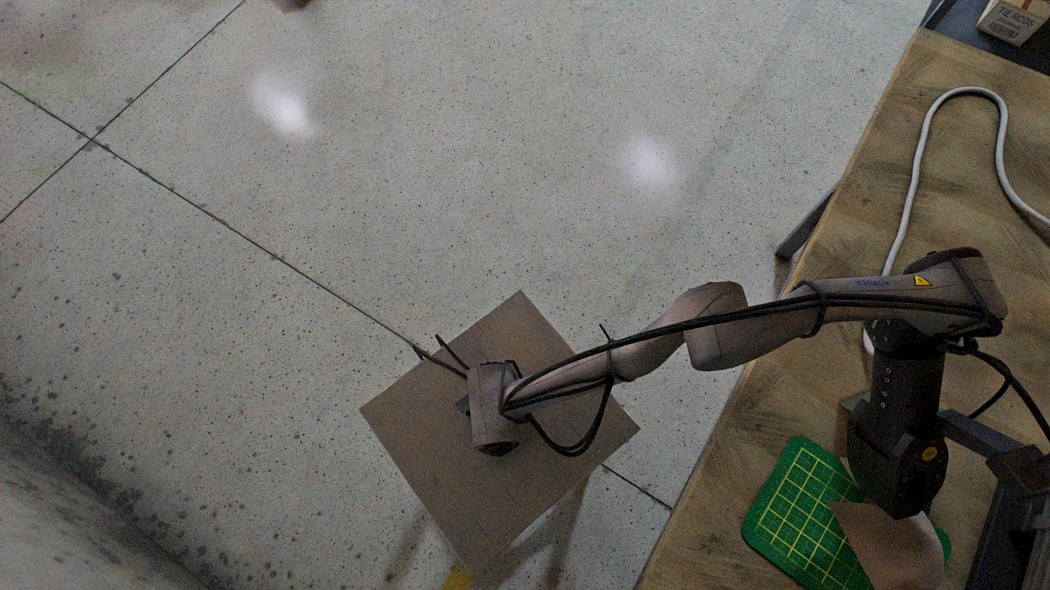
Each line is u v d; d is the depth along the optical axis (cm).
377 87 215.8
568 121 208.6
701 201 195.1
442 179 199.9
